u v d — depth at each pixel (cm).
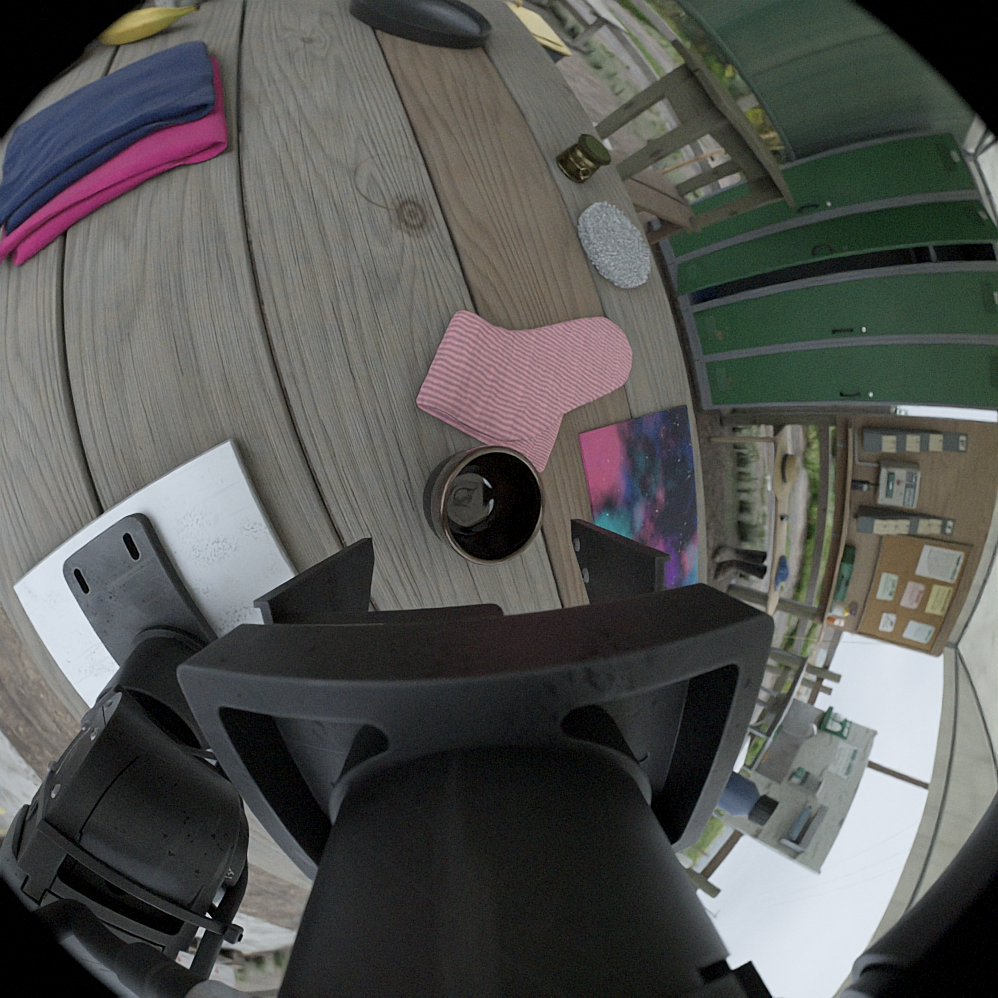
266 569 15.6
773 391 127.1
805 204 65.0
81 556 8.5
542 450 24.9
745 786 33.9
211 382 13.4
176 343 11.7
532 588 26.8
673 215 82.0
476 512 22.0
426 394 19.0
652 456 32.7
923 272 36.9
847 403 94.9
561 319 25.0
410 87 13.6
